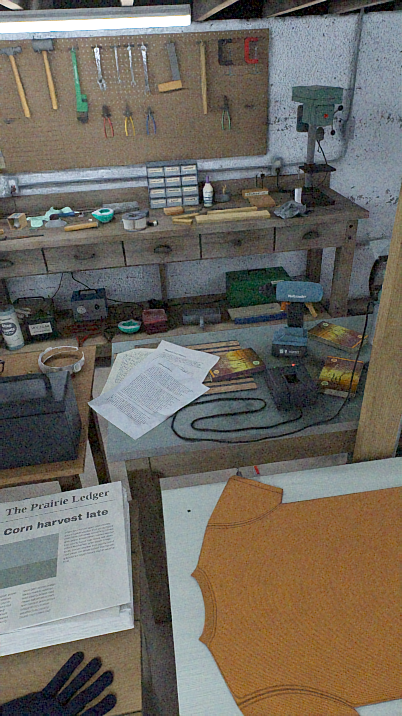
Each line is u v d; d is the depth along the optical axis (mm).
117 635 858
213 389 1341
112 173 2959
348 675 765
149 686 1462
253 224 2588
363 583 895
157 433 1199
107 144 2836
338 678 762
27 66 2578
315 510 1041
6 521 991
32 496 2149
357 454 1233
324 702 736
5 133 2731
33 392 1071
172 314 3204
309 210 2699
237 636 823
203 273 3405
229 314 3156
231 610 861
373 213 3349
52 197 2955
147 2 2616
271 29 2677
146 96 2733
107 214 2632
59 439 1091
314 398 1243
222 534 999
